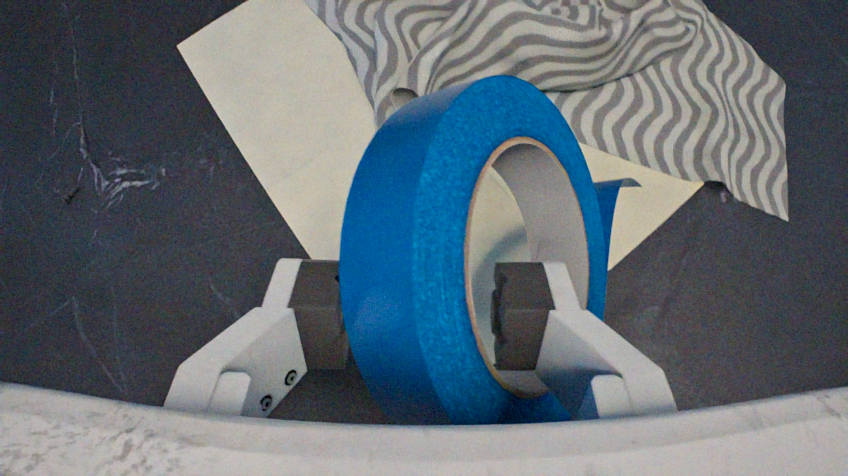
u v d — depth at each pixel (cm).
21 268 26.4
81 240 26.9
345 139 28.3
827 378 23.3
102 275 26.2
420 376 8.8
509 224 26.5
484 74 27.4
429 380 8.7
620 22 23.8
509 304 9.4
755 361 23.9
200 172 28.0
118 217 27.3
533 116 12.2
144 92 30.1
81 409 6.0
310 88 29.5
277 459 5.7
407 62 27.8
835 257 25.5
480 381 9.8
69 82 30.9
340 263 9.6
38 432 5.5
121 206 27.5
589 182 14.8
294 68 30.0
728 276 25.4
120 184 28.0
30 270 26.4
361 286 9.2
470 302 9.7
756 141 27.9
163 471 5.4
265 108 29.1
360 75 29.0
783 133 28.2
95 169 28.4
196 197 27.5
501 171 14.1
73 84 30.8
